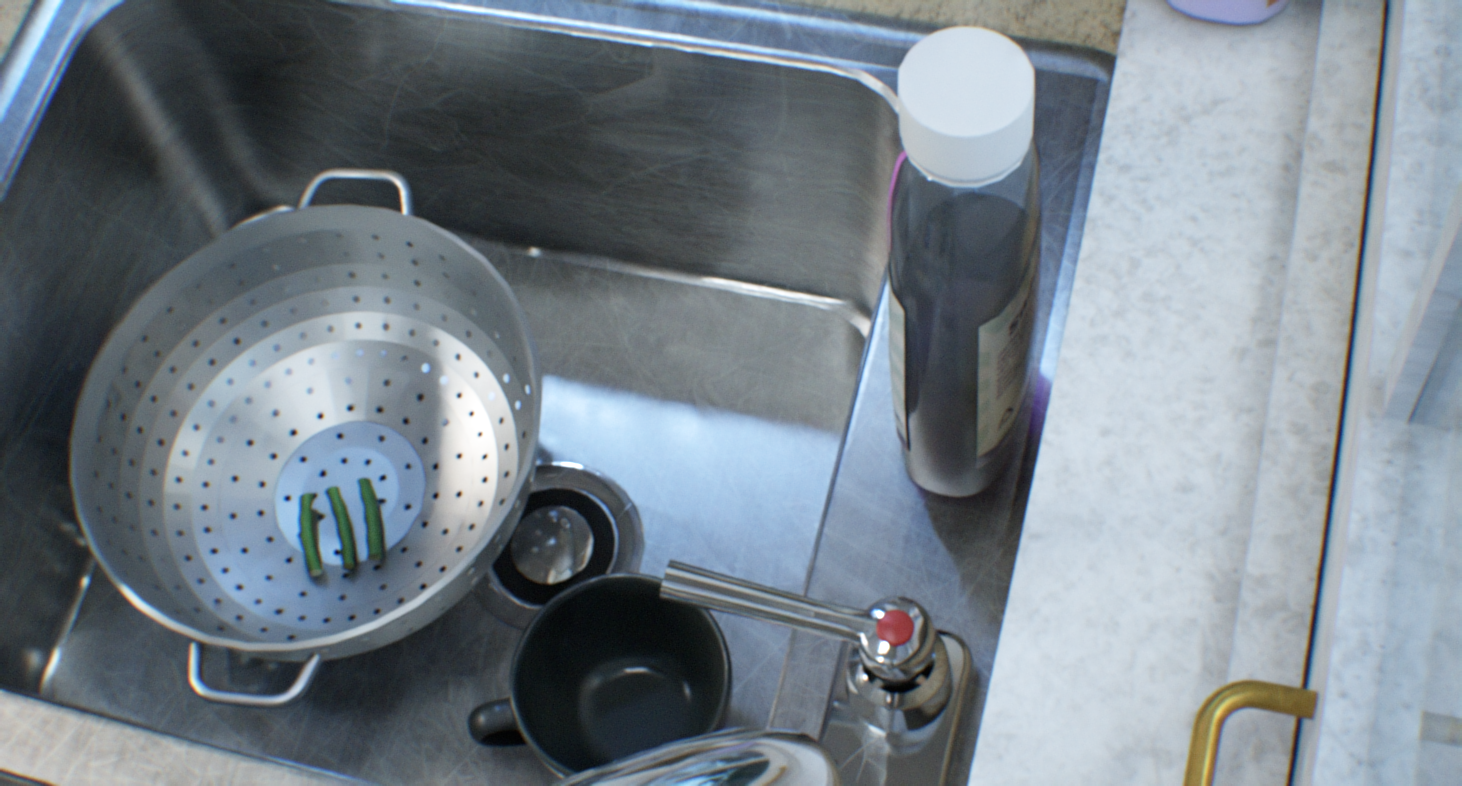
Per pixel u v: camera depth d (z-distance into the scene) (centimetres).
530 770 96.1
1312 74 65.3
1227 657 56.5
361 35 96.7
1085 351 61.4
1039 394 81.3
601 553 100.9
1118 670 56.6
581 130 99.1
